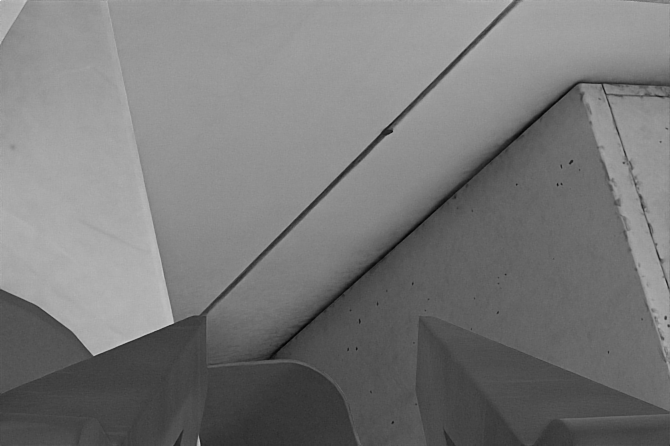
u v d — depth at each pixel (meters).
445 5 1.078
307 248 1.365
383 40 1.102
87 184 0.716
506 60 1.154
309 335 1.495
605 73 1.199
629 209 1.159
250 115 1.156
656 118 1.207
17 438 0.154
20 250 0.690
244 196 1.264
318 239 1.354
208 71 1.094
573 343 1.196
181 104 1.124
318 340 1.482
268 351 1.551
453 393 0.205
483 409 0.189
